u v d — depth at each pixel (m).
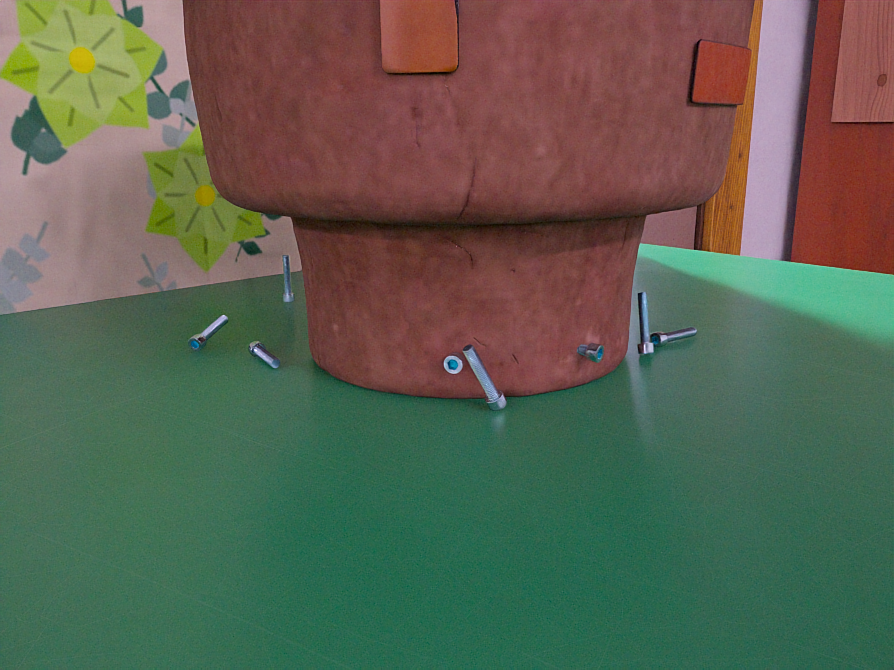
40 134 0.586
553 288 0.387
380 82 0.310
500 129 0.313
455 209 0.327
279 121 0.335
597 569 0.247
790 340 0.502
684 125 0.344
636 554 0.255
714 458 0.327
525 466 0.322
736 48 0.355
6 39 0.560
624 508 0.286
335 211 0.342
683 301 0.613
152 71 0.630
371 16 0.303
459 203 0.325
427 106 0.310
